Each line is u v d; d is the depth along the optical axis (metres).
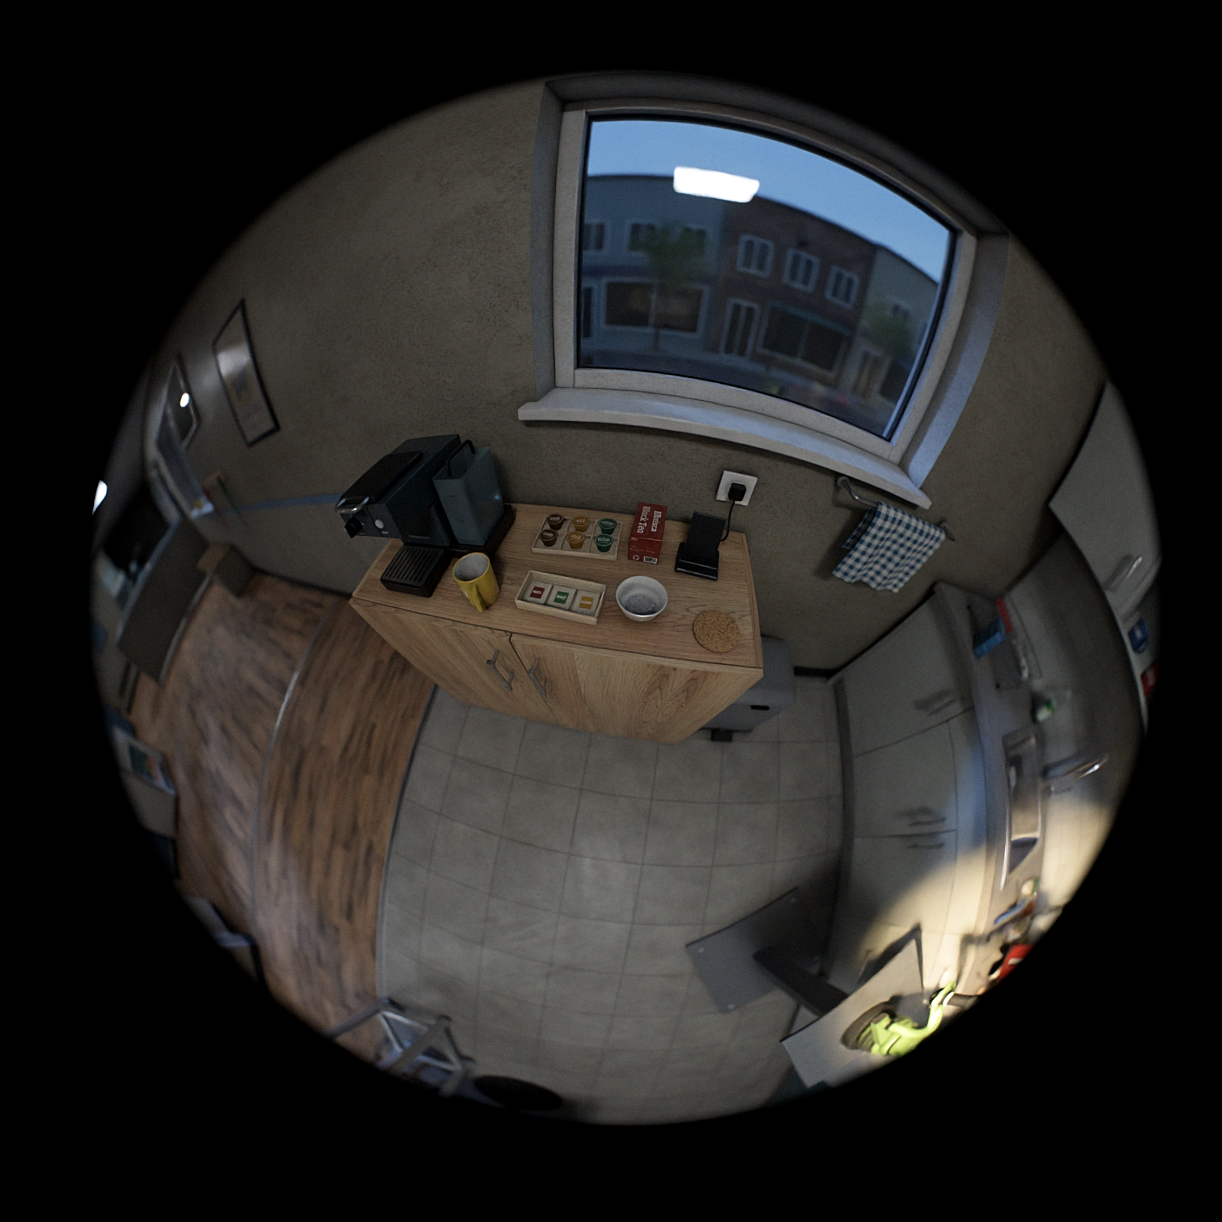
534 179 0.145
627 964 0.626
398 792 0.986
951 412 0.362
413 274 0.280
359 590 0.605
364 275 0.233
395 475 0.435
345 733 1.088
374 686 1.276
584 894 0.842
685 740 1.279
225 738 0.724
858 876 0.673
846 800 1.047
